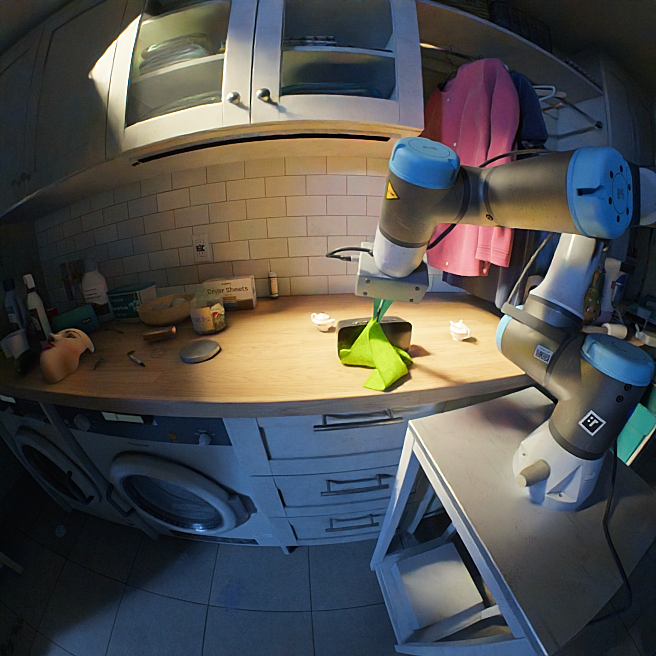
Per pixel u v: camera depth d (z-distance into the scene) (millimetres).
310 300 904
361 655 397
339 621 520
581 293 232
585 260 220
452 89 480
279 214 842
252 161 750
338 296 952
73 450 457
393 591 542
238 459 490
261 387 410
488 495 238
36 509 548
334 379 435
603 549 122
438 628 399
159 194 738
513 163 150
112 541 621
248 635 438
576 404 189
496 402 402
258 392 396
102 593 388
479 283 701
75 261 728
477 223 220
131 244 792
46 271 734
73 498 558
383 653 399
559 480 192
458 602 422
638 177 75
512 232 452
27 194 367
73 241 722
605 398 157
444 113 548
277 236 874
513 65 514
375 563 647
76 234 714
